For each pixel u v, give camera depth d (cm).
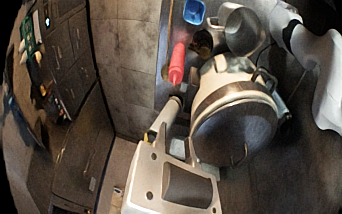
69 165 93.7
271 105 26.3
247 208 61.9
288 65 38.3
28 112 44.9
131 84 171.9
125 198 8.0
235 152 38.5
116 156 242.4
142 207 7.2
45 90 71.1
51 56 50.9
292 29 18.8
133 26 115.2
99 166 182.3
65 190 78.9
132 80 166.8
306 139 26.3
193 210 9.4
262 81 31.4
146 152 10.6
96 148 169.1
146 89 175.6
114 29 116.2
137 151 10.1
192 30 41.0
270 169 47.9
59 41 56.8
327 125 9.1
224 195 97.2
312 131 22.9
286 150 38.8
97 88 152.4
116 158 240.0
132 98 191.0
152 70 153.3
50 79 61.1
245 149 33.3
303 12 17.5
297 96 34.6
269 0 24.7
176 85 59.1
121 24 112.7
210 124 33.2
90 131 146.6
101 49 133.4
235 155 40.0
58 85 69.5
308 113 26.5
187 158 16.9
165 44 45.9
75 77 98.1
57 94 74.7
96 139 167.6
